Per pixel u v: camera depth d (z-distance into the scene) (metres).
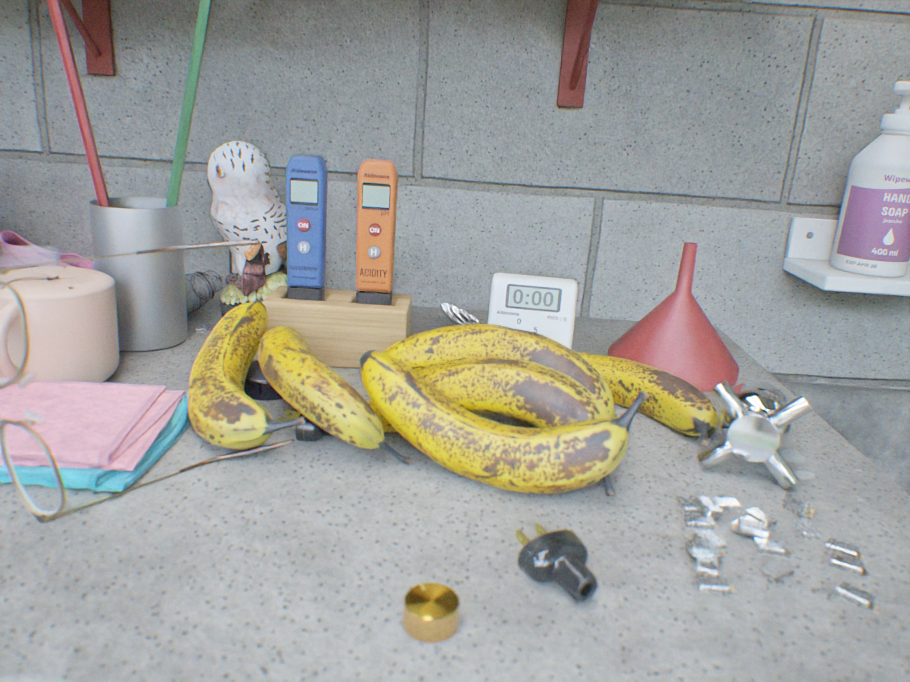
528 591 0.356
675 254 0.832
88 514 0.394
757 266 0.835
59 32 0.589
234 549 0.372
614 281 0.842
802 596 0.366
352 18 0.763
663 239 0.827
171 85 0.785
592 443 0.421
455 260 0.838
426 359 0.518
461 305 0.853
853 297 0.844
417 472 0.463
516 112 0.789
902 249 0.735
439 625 0.314
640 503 0.444
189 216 0.827
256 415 0.453
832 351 0.864
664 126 0.791
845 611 0.357
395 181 0.607
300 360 0.473
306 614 0.329
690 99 0.782
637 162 0.803
